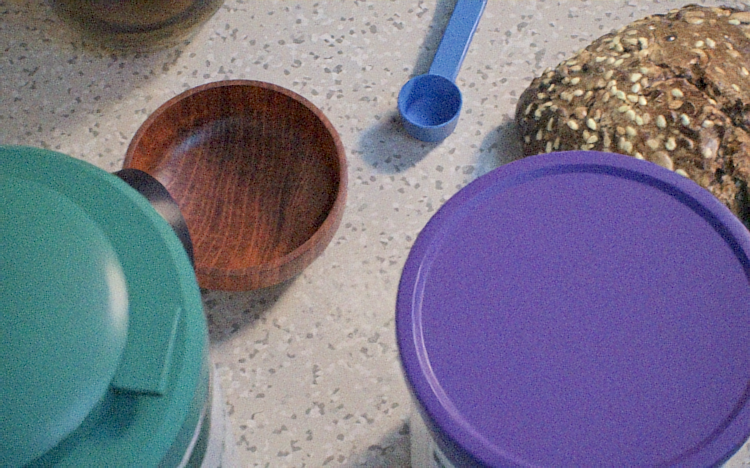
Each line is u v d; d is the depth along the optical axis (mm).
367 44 652
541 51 647
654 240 469
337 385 588
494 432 445
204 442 413
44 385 371
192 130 621
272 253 602
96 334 376
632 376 451
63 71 652
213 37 657
